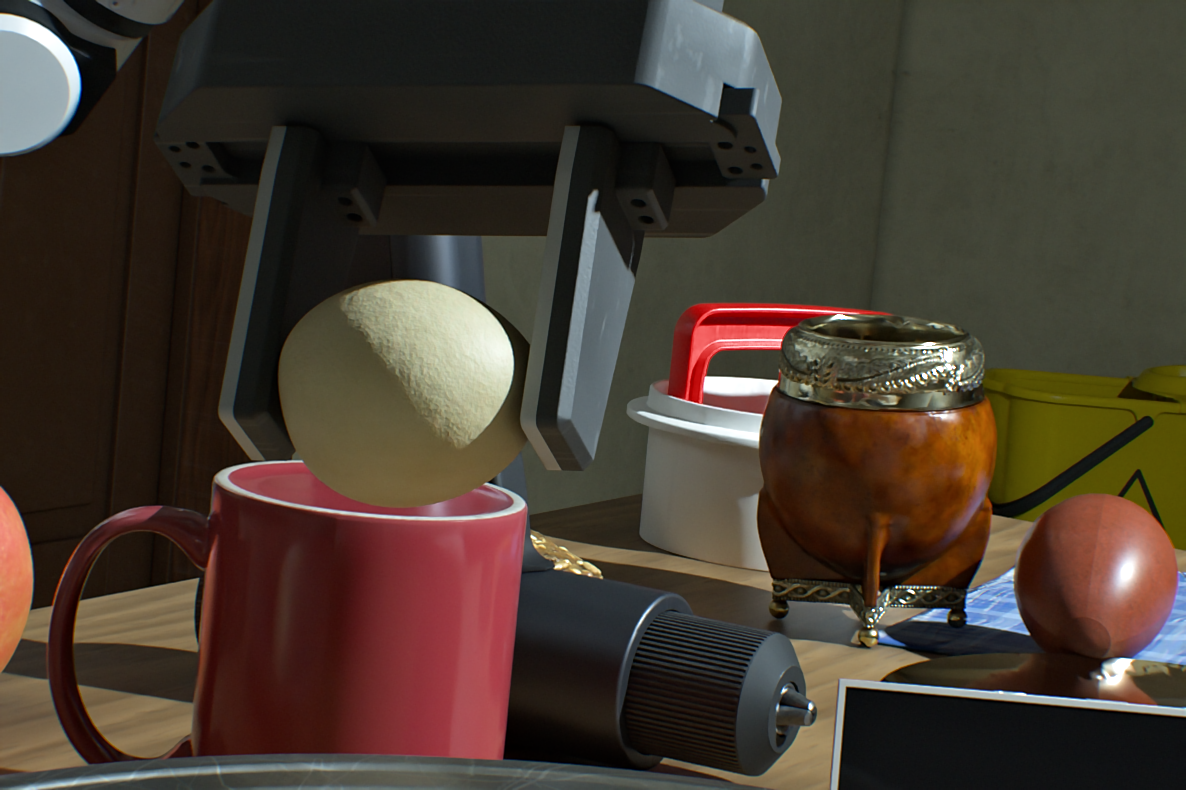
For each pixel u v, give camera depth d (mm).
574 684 918
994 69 6028
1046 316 6008
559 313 578
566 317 577
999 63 6022
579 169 588
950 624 1180
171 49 4466
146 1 1495
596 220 585
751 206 612
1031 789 696
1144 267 5904
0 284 4232
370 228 645
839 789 694
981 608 1241
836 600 1178
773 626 1173
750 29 597
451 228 639
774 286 5812
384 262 946
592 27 589
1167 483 5548
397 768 518
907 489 1131
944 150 6091
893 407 1131
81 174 4343
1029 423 5520
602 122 593
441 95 594
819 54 5826
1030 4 5982
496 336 576
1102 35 5915
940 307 6117
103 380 4465
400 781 513
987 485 1160
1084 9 5929
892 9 6069
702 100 585
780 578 1182
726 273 5638
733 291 5672
